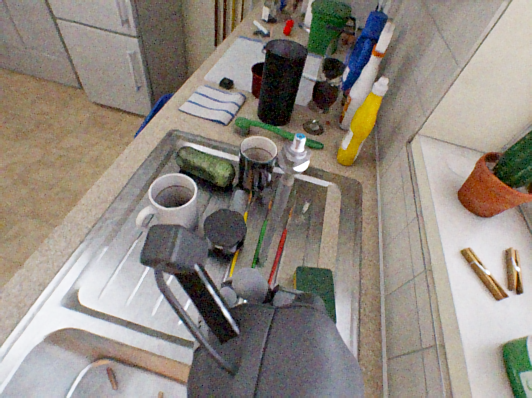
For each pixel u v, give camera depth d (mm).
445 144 547
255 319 128
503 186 372
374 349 434
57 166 1685
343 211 602
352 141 645
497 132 514
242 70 936
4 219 1420
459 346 303
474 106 490
